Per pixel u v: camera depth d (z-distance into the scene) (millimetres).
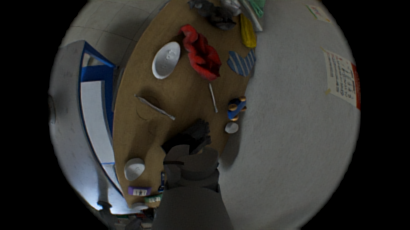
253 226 178
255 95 470
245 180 378
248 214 260
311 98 251
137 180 220
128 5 410
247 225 207
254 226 175
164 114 251
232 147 493
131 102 188
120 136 179
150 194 261
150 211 1202
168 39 202
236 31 349
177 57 208
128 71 166
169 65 203
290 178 226
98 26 297
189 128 302
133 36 650
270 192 261
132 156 206
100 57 231
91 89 354
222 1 232
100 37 390
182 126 299
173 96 256
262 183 312
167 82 236
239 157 448
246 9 341
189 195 55
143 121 217
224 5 245
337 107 124
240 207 317
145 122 221
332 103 152
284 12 319
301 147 245
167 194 58
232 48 357
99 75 430
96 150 405
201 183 78
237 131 499
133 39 664
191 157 117
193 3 169
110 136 554
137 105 199
